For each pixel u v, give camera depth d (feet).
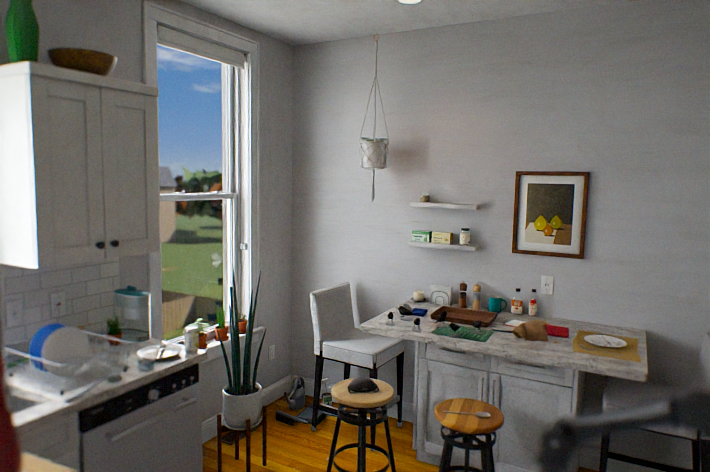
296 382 12.960
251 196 12.023
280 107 12.847
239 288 12.292
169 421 7.677
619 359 8.126
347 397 8.875
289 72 13.077
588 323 10.177
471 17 10.599
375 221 12.394
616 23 9.626
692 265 9.354
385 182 12.183
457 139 11.263
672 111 9.313
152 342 8.555
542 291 10.641
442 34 11.237
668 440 9.766
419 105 11.622
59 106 6.919
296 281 13.671
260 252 12.532
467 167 11.206
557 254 10.383
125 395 6.959
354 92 12.388
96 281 8.702
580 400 9.680
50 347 6.727
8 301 7.490
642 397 8.764
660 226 9.547
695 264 9.331
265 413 10.250
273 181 12.796
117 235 7.794
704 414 3.041
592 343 8.684
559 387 8.953
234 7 10.239
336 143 12.742
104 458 6.746
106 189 7.582
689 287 9.404
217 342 11.356
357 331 12.250
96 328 8.760
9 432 4.124
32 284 7.775
